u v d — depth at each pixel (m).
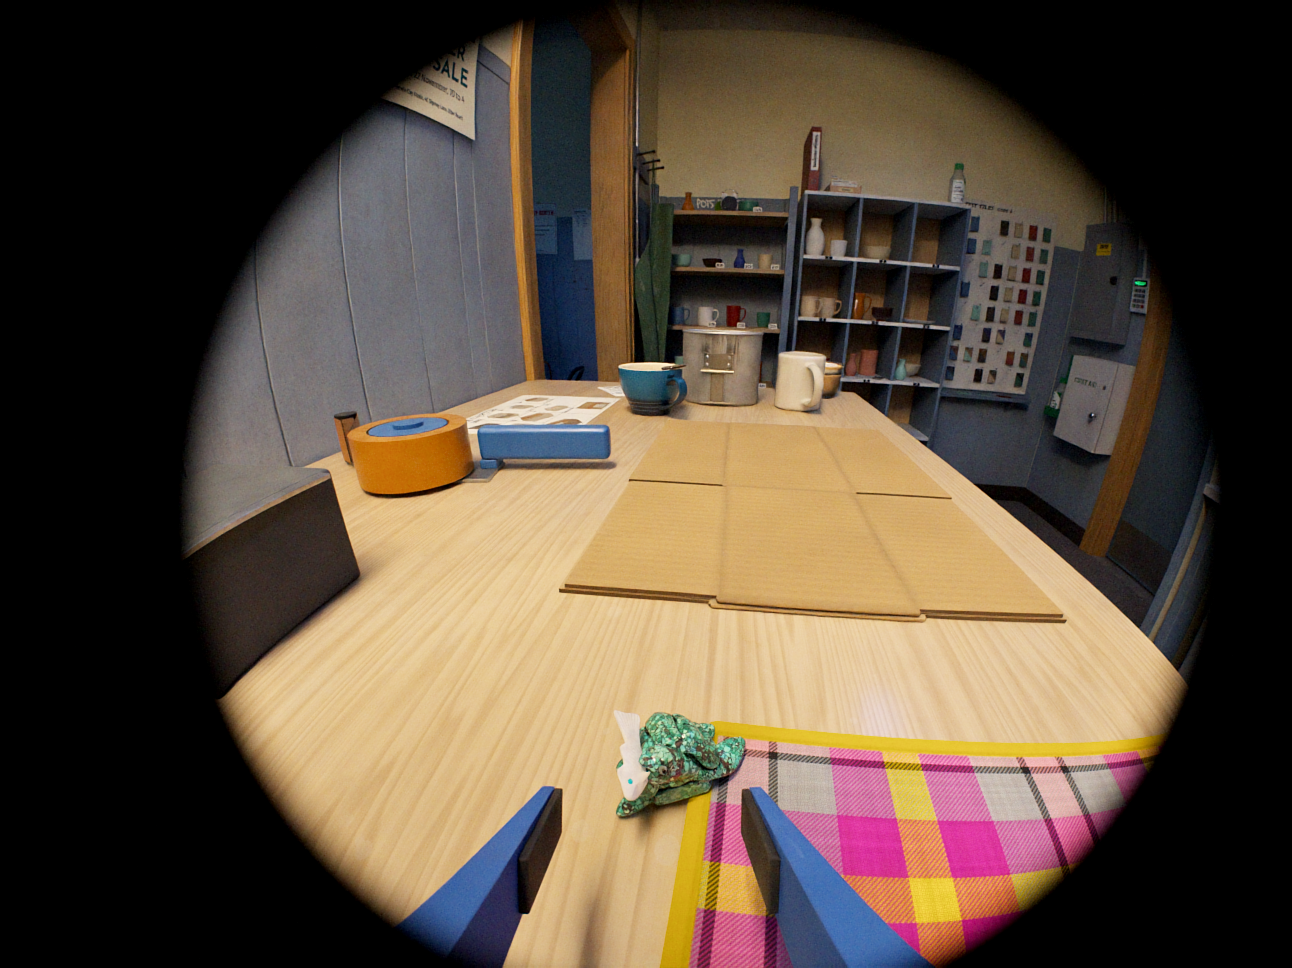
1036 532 2.369
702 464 0.473
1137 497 1.911
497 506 0.379
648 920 0.117
